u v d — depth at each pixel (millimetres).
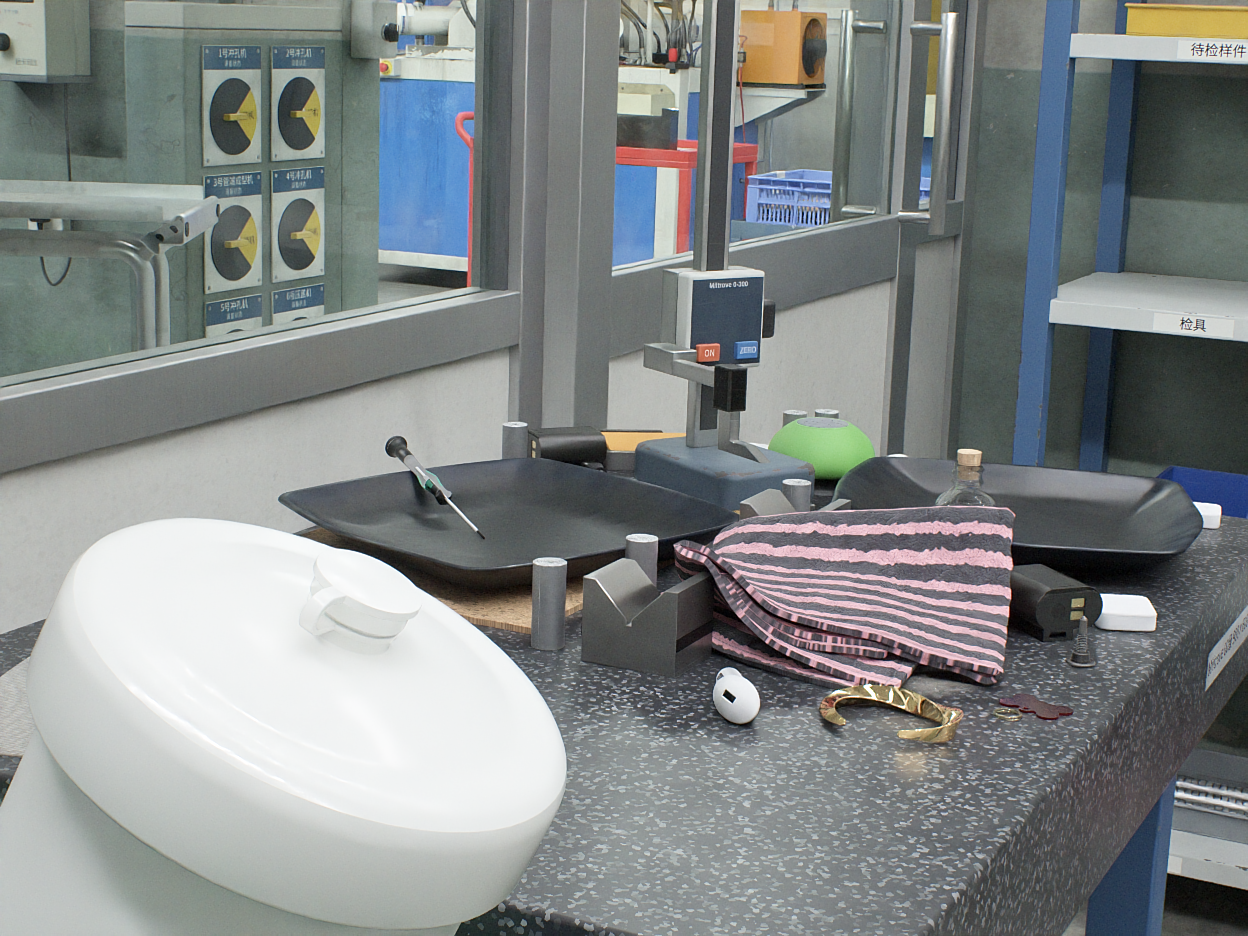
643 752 1031
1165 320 2596
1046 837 1006
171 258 3276
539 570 1182
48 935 467
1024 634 1254
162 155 3248
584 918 839
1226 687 1437
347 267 3665
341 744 455
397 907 454
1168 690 1244
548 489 1504
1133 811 1194
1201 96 2924
